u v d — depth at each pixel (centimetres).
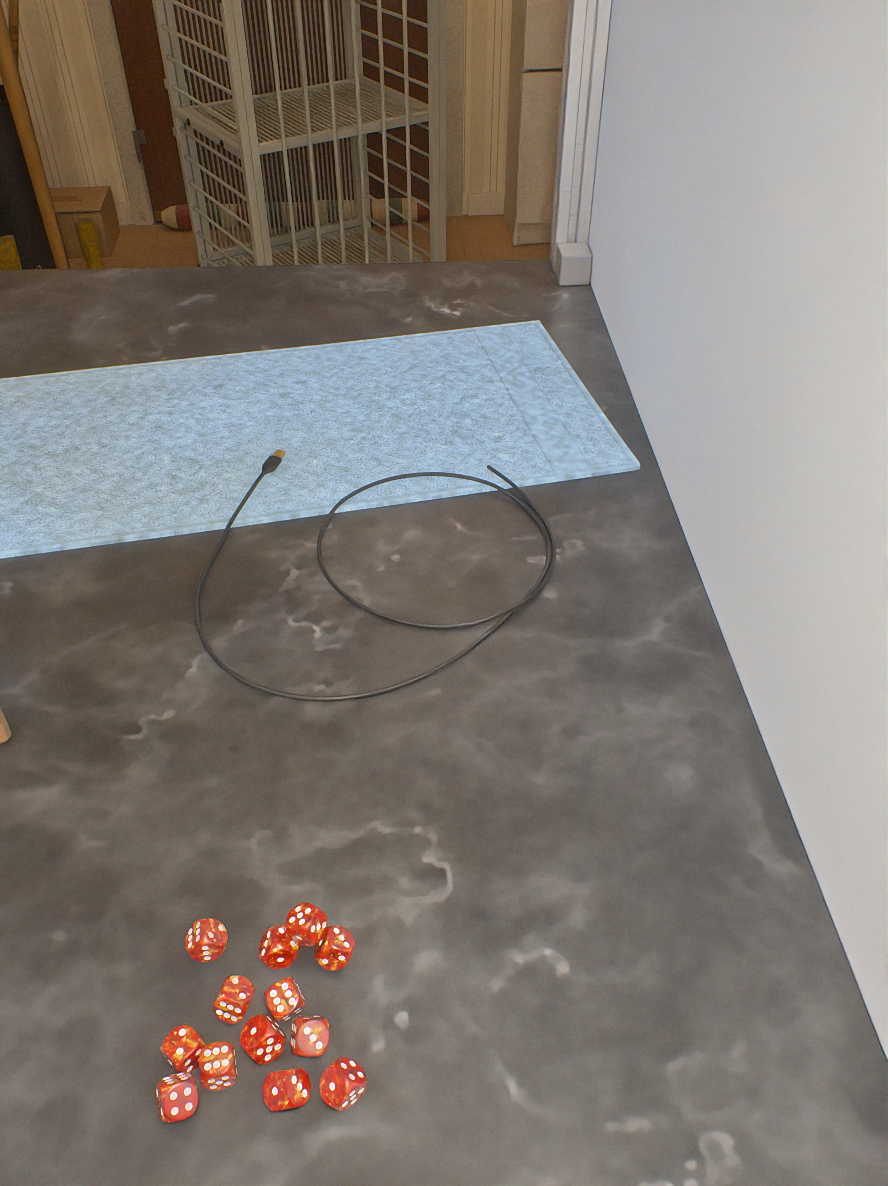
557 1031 49.3
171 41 239.2
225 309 111.9
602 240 108.7
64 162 309.2
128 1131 46.1
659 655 69.3
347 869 56.4
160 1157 45.3
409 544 79.1
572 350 103.8
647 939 53.0
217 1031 49.5
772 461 60.2
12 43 251.1
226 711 65.7
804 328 55.0
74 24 285.5
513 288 115.5
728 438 68.2
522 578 75.8
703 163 72.3
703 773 61.4
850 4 48.8
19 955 52.7
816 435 53.7
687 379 77.7
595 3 101.6
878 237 46.3
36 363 102.5
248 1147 45.5
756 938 53.0
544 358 101.7
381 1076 47.8
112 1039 49.3
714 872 56.1
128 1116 46.6
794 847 57.3
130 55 291.3
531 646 70.1
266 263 239.3
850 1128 46.0
